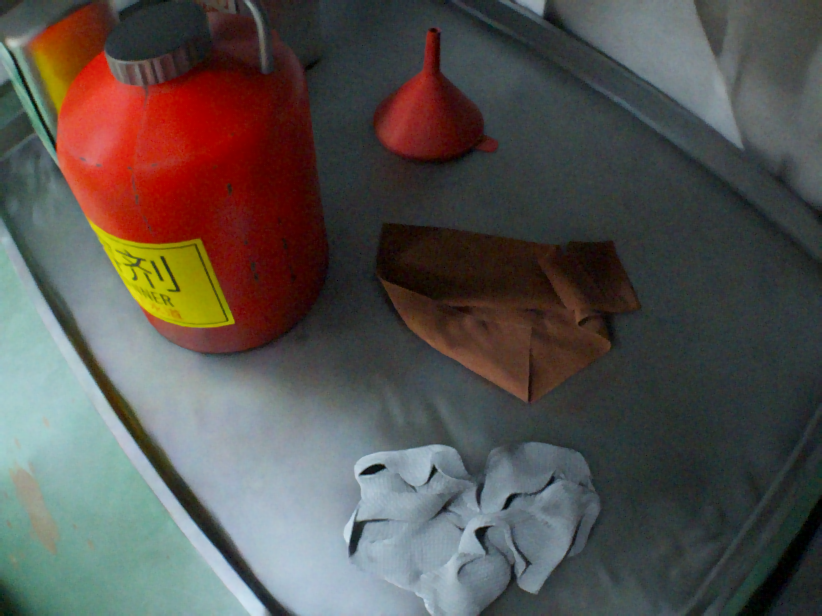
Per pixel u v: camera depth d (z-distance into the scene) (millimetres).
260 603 397
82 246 580
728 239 607
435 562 449
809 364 539
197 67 355
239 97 359
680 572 448
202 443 491
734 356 542
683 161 657
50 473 621
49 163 636
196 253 403
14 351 691
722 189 641
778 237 613
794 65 526
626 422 510
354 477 483
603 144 662
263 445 492
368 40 737
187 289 437
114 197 351
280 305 503
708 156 648
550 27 705
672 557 454
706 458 495
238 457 487
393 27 752
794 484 443
